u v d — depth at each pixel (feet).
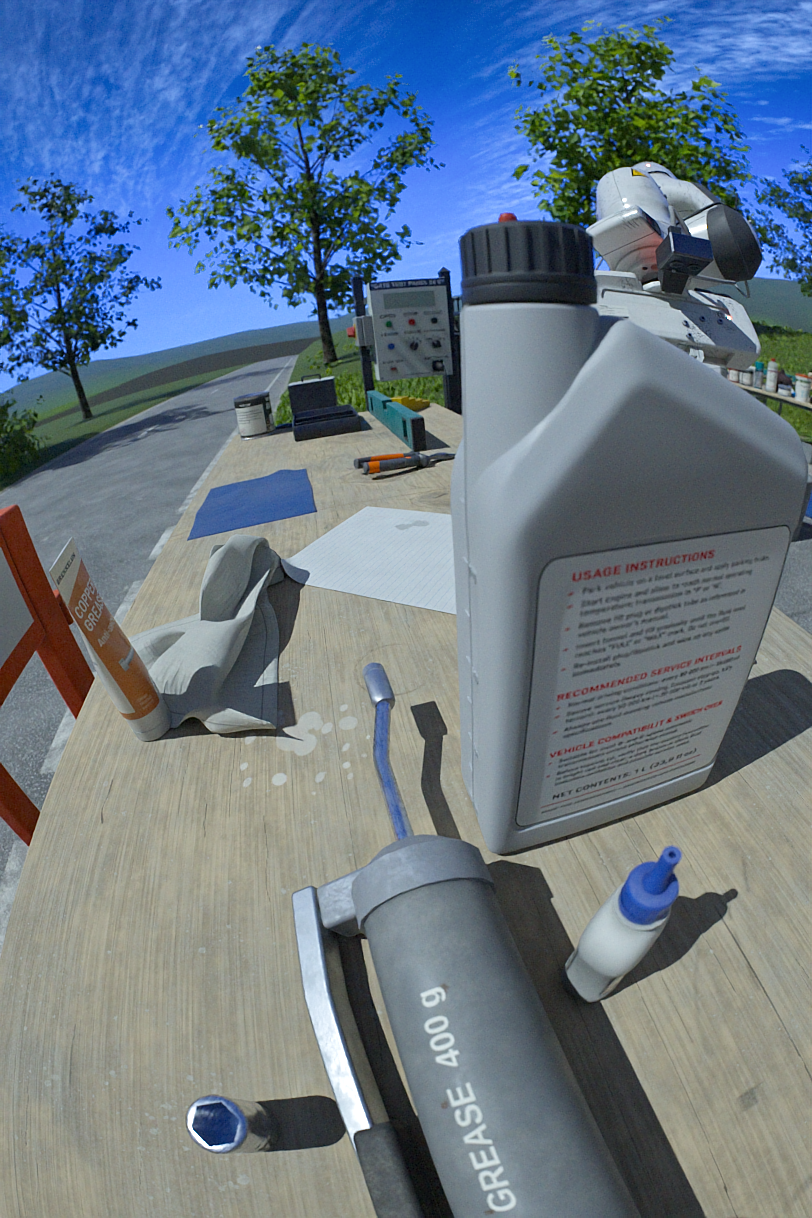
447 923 0.501
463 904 0.526
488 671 0.560
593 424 0.398
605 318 0.400
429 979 0.448
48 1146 0.284
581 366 0.393
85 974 0.569
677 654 0.578
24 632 1.858
